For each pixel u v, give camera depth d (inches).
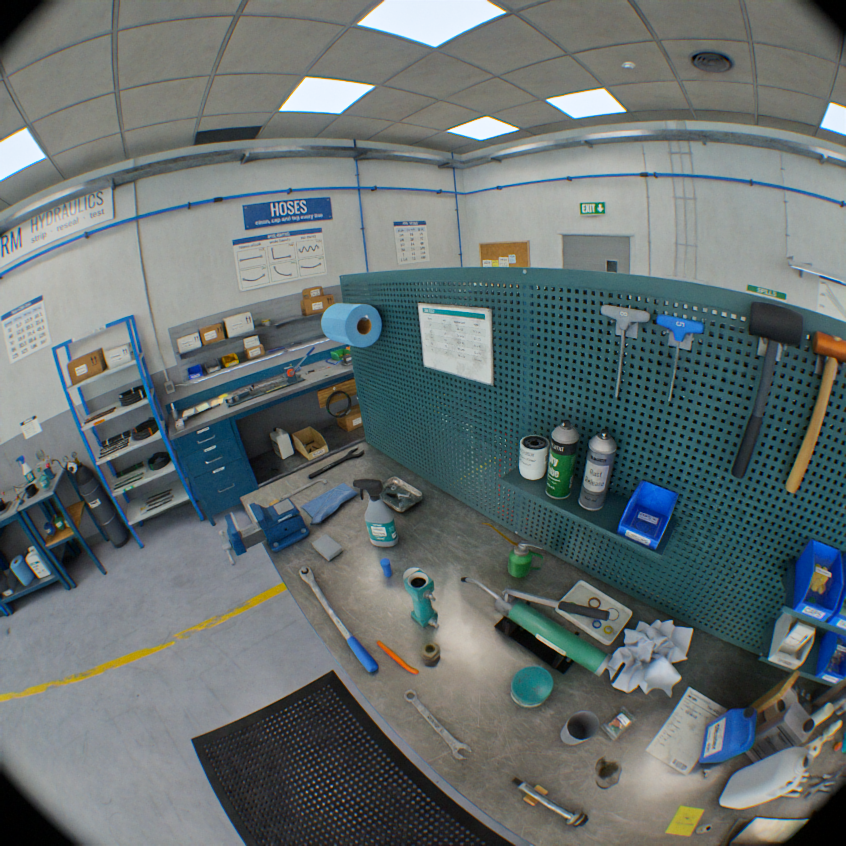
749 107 40.82
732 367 18.88
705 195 78.15
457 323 39.91
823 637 11.44
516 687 23.52
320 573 40.76
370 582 39.31
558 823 11.44
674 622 27.05
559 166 116.18
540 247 140.33
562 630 26.63
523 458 33.83
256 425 123.55
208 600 70.62
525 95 77.32
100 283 71.00
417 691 25.98
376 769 36.53
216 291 100.17
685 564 25.75
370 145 118.15
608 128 92.58
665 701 19.28
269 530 44.16
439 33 44.79
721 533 22.20
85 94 22.21
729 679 17.96
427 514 50.34
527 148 114.91
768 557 18.27
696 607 25.14
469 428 45.02
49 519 66.64
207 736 36.88
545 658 27.44
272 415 127.15
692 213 85.11
